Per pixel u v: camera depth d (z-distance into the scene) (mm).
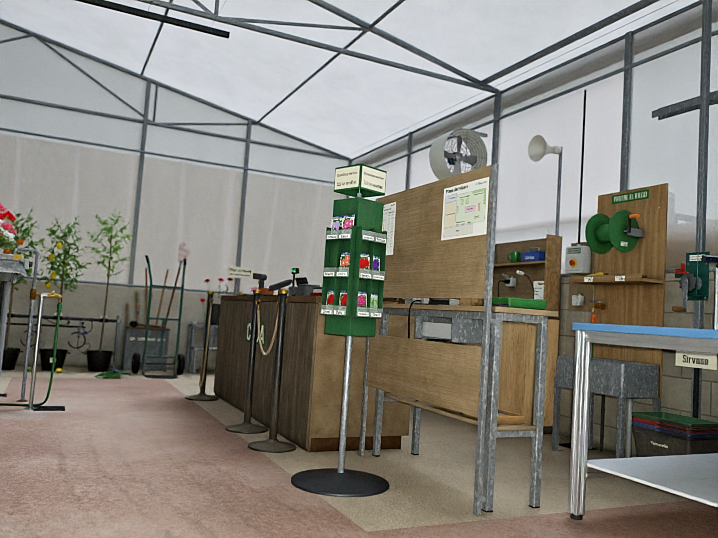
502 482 3262
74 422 4084
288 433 3939
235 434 4040
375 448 3670
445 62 5767
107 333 7492
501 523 2588
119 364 7537
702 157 3799
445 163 5620
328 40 5909
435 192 3201
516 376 4813
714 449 3455
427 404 3352
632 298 4128
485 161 5836
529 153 5016
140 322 7656
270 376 4356
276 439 3724
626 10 4422
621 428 3730
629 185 4561
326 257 3103
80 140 7504
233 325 5351
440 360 3023
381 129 7712
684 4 4259
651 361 3955
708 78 3835
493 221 2756
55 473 2890
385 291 3587
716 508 3034
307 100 7383
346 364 3071
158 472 3018
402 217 3486
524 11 4756
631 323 4117
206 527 2314
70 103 7500
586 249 4673
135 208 7754
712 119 4020
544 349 2893
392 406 3917
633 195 4195
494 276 5677
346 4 5254
